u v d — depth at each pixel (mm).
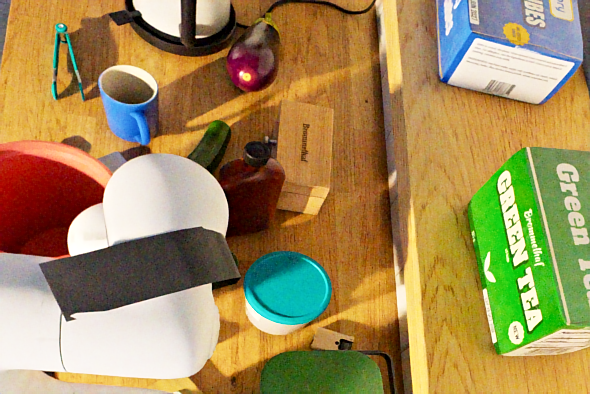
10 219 733
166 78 941
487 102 464
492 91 463
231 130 949
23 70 873
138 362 343
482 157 445
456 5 431
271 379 671
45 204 755
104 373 354
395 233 959
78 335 325
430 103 446
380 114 1049
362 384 703
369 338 912
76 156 663
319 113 903
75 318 322
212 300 367
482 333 399
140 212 334
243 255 891
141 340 334
